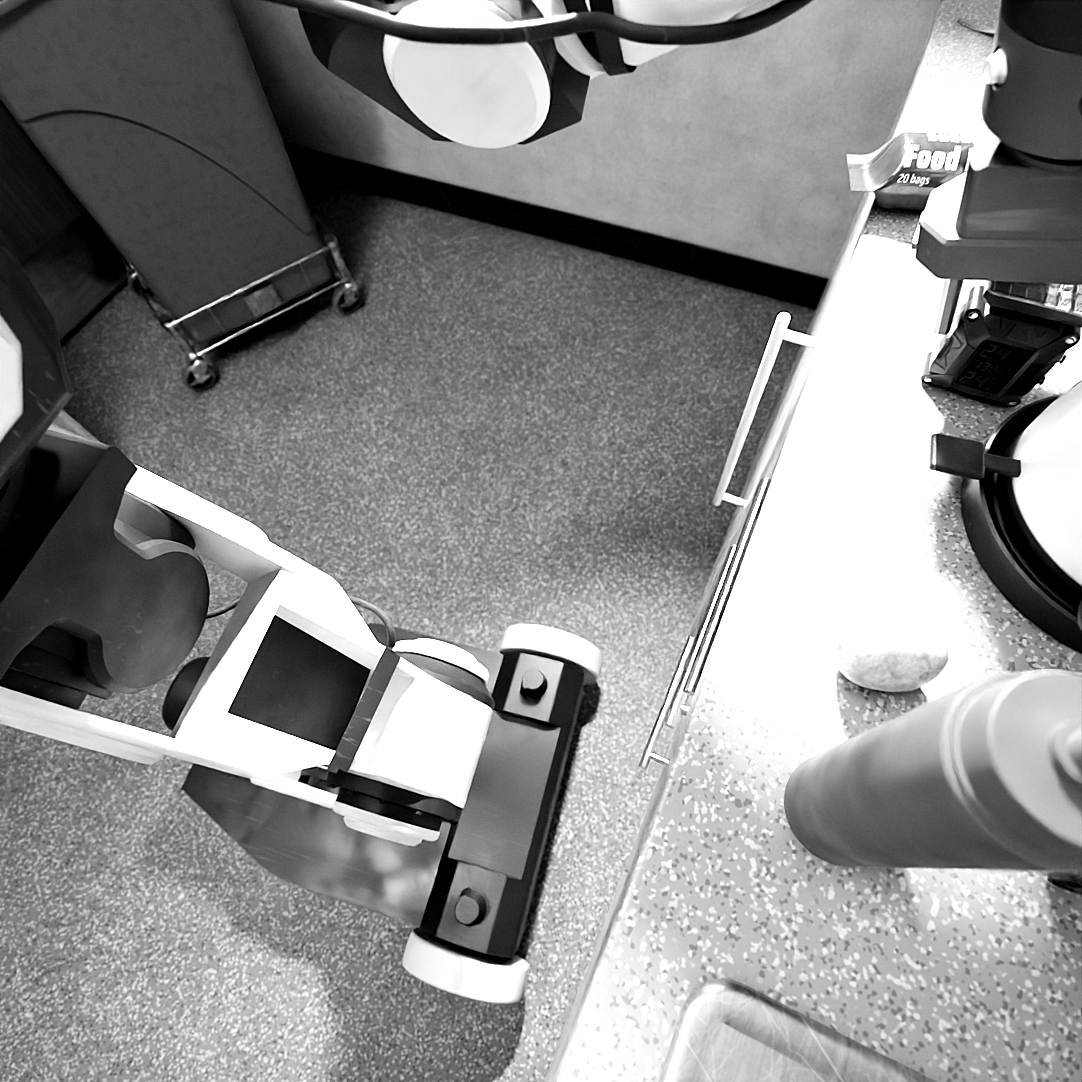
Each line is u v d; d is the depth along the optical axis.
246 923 1.091
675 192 1.588
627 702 1.237
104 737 0.370
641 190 1.623
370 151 1.892
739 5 0.253
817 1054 0.257
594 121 1.522
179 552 0.398
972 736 0.161
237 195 1.372
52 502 0.307
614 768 1.181
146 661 0.392
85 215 1.707
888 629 0.295
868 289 0.462
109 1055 1.009
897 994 0.268
